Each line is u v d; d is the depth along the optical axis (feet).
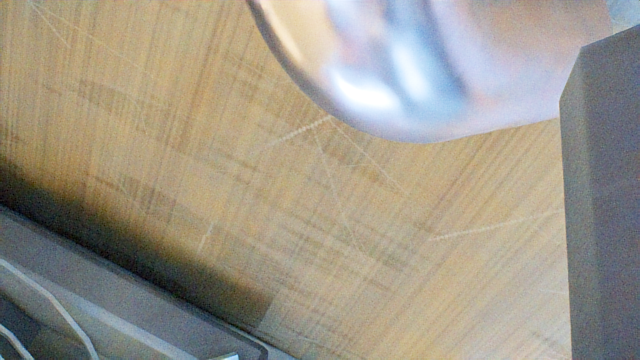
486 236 0.928
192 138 0.991
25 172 1.167
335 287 1.092
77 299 1.132
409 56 0.520
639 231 0.205
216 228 1.096
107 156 1.074
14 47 0.994
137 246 1.193
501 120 0.599
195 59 0.902
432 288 1.023
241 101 0.920
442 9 0.519
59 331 1.204
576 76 0.250
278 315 1.184
